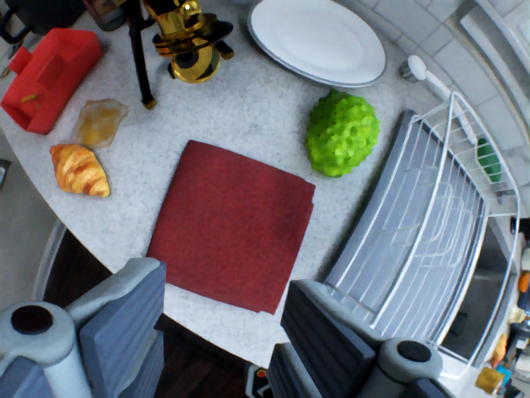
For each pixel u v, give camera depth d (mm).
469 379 266
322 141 230
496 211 307
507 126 227
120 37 246
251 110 255
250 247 222
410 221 265
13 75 209
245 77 259
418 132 260
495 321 322
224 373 1048
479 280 474
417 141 281
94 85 235
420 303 257
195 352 1045
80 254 1015
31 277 795
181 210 218
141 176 234
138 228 228
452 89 290
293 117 261
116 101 237
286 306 72
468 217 285
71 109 228
